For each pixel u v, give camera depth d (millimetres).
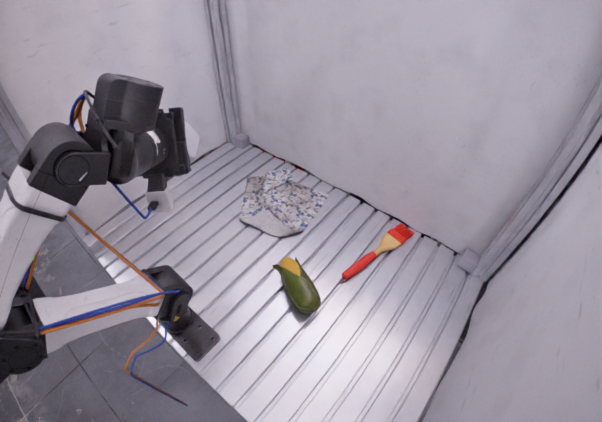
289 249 735
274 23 653
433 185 653
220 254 727
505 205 559
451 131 551
